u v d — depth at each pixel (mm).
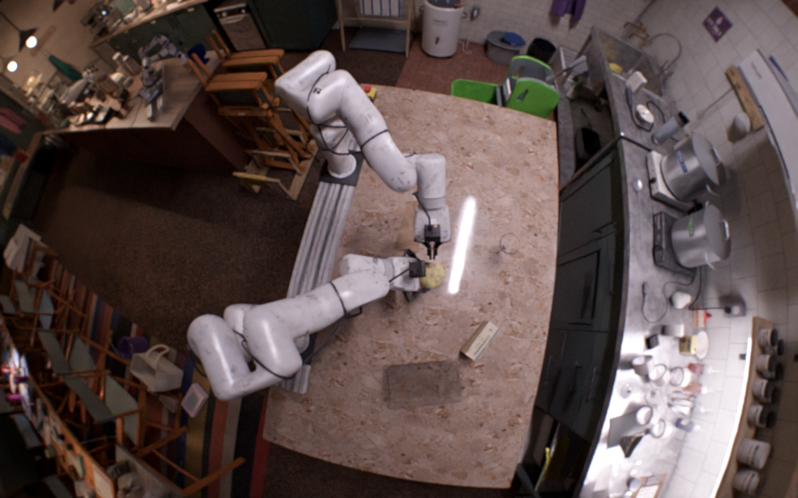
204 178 2020
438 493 1481
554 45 2089
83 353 1234
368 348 1013
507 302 1052
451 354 1008
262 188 1985
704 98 899
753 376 433
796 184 274
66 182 2118
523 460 1429
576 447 1116
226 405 1605
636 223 975
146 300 1767
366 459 908
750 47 467
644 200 1001
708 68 812
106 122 1143
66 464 700
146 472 820
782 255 470
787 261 442
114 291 1777
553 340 1460
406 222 1110
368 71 2263
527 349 1008
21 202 1664
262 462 1511
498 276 1076
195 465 1459
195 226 1918
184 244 1883
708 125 901
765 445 280
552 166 1194
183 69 1203
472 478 885
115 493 735
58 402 1420
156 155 1830
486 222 1127
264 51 1180
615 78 1200
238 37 2099
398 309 1047
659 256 893
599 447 767
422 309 1047
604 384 905
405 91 1291
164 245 1882
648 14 1253
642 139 1094
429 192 672
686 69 1001
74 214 1986
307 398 964
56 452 699
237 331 575
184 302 1774
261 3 1674
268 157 1946
